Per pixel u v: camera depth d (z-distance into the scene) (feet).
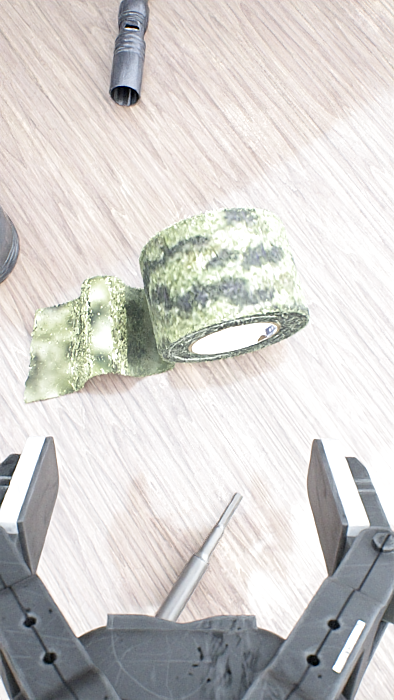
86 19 1.165
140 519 0.940
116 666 0.353
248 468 0.951
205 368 0.991
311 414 0.966
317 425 0.961
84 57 1.144
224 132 1.092
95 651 0.362
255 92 1.109
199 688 0.342
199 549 0.925
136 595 0.914
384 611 0.399
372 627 0.366
